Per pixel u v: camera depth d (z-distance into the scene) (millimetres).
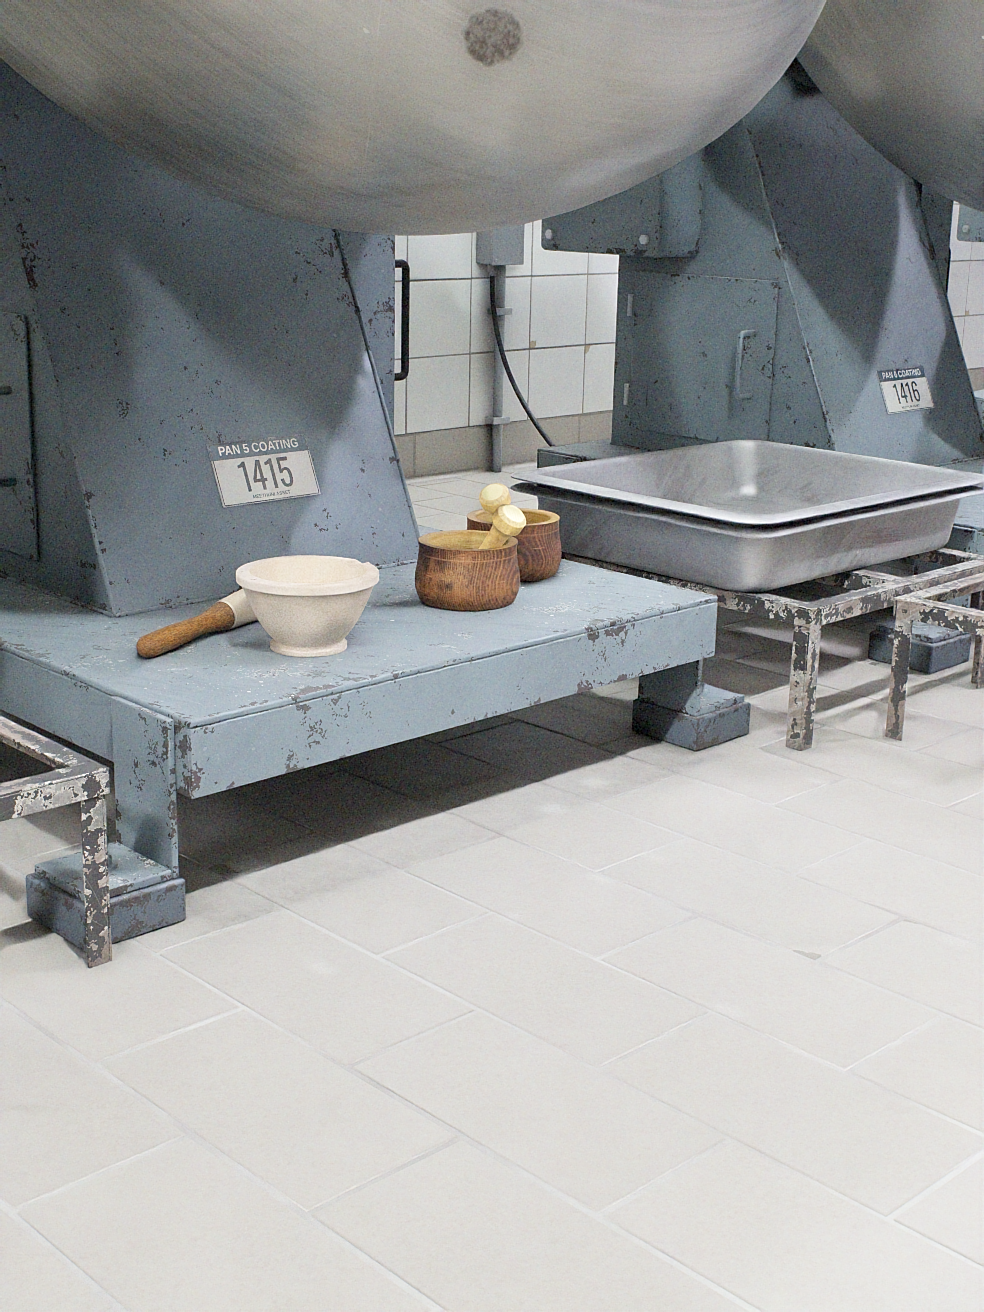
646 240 2976
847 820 1967
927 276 3213
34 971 1557
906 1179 1263
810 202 3012
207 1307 1105
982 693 2472
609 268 4337
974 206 2723
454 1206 1218
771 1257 1168
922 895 1765
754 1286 1137
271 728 1665
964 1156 1294
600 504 2305
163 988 1530
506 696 1889
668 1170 1269
